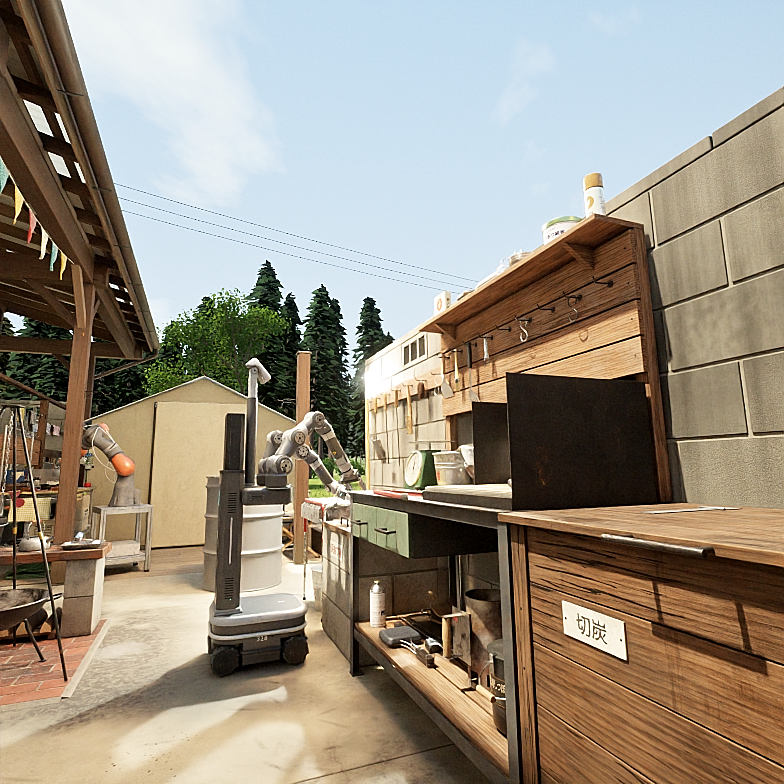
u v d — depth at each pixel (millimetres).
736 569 653
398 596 2365
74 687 2080
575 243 1590
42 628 2634
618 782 813
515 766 1077
